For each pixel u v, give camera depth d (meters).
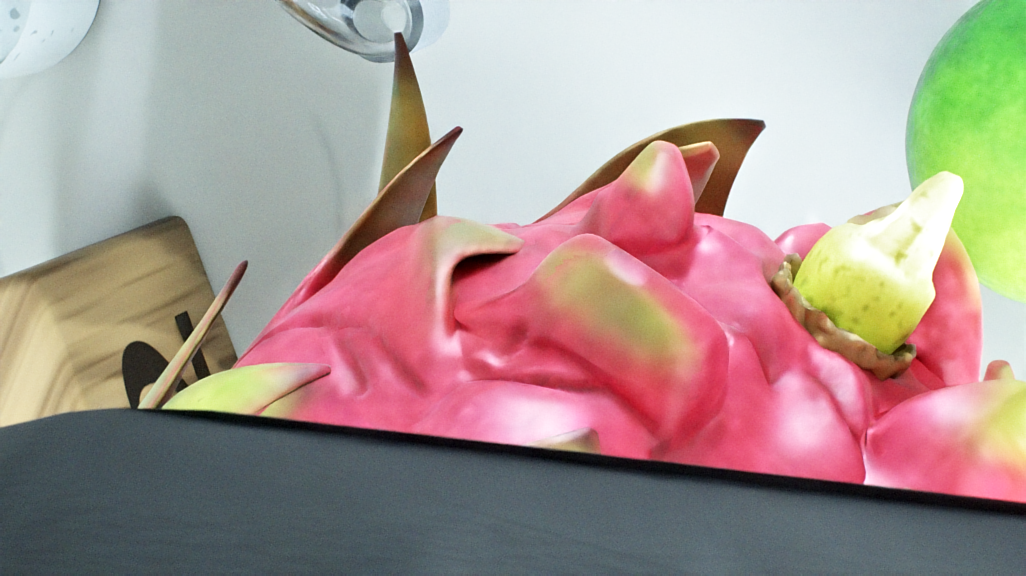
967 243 0.398
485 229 0.191
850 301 0.188
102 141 0.476
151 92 0.472
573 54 0.452
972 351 0.203
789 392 0.183
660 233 0.189
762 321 0.184
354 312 0.191
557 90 0.454
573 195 0.224
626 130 0.452
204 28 0.468
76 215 0.480
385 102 0.462
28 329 0.404
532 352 0.179
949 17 0.435
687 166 0.214
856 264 0.187
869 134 0.442
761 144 0.447
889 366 0.189
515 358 0.179
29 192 0.482
